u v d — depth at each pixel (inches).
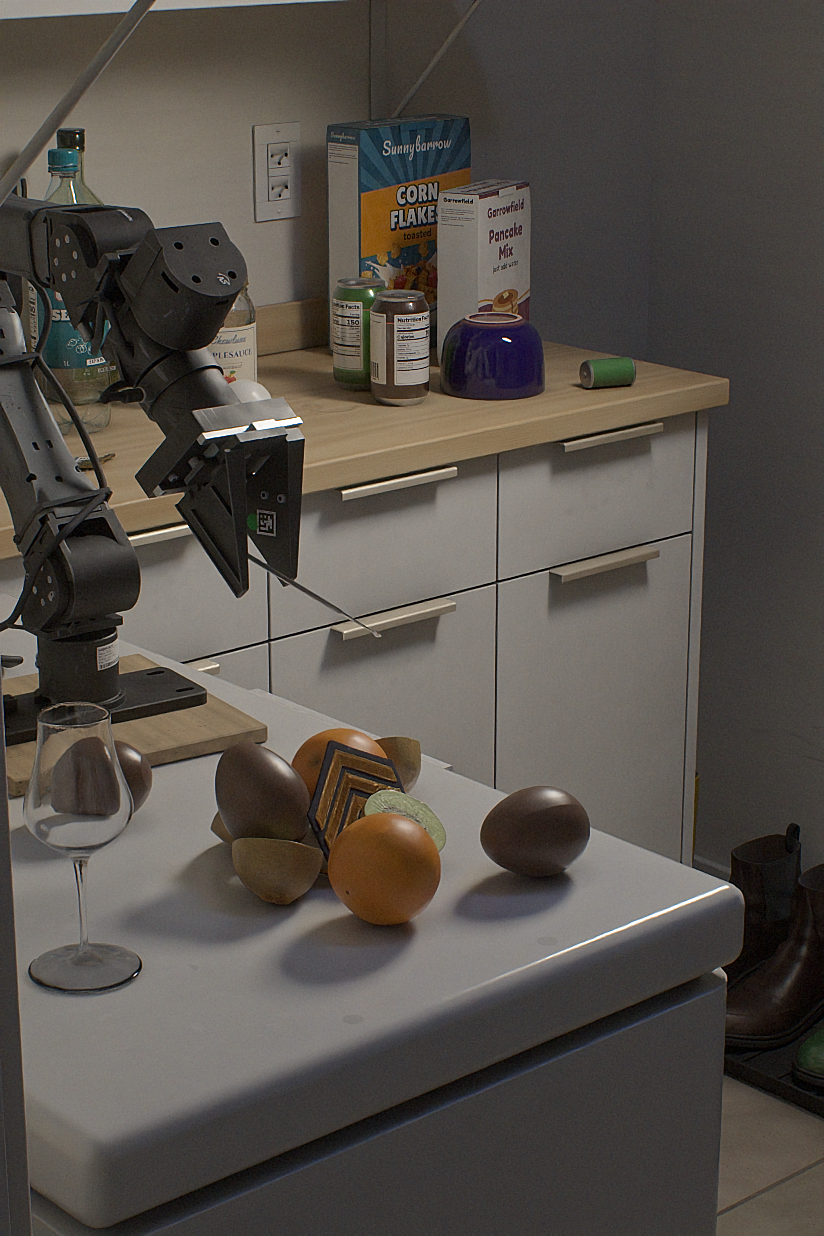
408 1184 57.55
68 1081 53.63
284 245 119.36
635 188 134.43
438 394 110.94
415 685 106.34
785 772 136.32
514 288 117.64
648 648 115.88
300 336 120.48
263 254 118.64
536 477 108.37
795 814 136.37
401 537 103.85
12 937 45.84
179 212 114.84
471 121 125.50
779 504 132.77
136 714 74.21
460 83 124.44
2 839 45.18
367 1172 56.53
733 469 134.78
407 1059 56.56
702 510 116.21
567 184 130.97
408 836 60.34
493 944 60.29
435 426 104.88
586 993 60.25
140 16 51.61
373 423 105.44
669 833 119.99
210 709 75.06
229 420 65.33
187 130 114.09
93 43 109.69
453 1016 57.36
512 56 126.34
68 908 62.35
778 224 128.95
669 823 119.81
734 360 133.15
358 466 100.26
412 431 104.00
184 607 97.02
